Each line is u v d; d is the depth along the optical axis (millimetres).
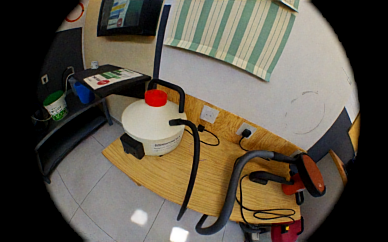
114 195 511
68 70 507
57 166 339
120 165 270
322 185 162
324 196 209
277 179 301
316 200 260
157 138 264
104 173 600
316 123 299
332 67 142
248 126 435
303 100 289
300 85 267
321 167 372
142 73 547
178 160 362
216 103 448
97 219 295
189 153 402
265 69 297
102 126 940
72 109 512
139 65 520
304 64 219
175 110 348
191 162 371
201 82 415
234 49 298
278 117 376
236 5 199
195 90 446
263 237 305
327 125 266
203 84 417
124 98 743
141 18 273
